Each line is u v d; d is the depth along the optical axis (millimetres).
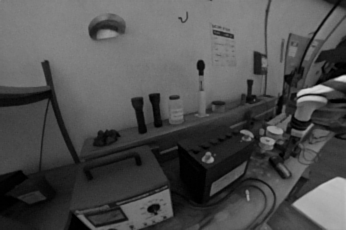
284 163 483
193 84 767
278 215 866
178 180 529
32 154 481
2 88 211
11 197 334
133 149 431
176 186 499
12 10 338
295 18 1067
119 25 462
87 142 545
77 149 597
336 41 1853
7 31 344
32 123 447
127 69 586
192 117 715
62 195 364
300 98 274
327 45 1768
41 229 263
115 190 268
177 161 650
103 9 432
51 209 307
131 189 271
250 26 816
